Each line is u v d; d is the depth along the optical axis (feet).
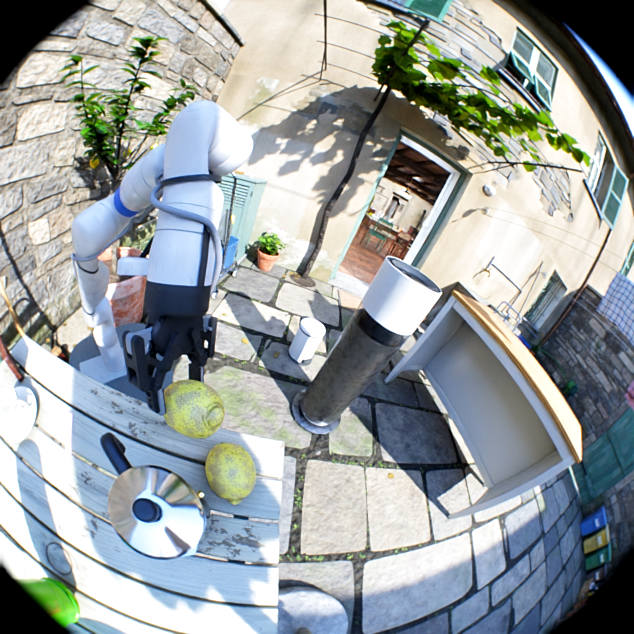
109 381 2.025
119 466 0.412
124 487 0.356
